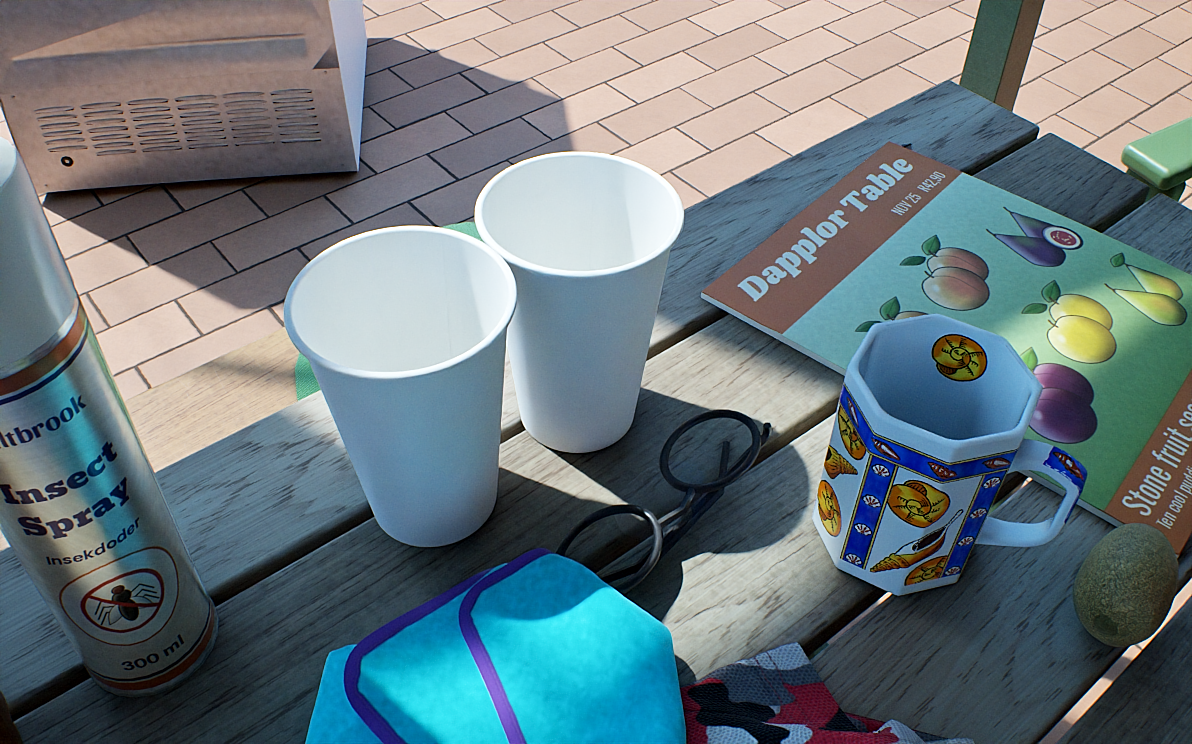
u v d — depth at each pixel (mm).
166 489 499
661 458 490
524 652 415
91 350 330
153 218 1882
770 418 534
